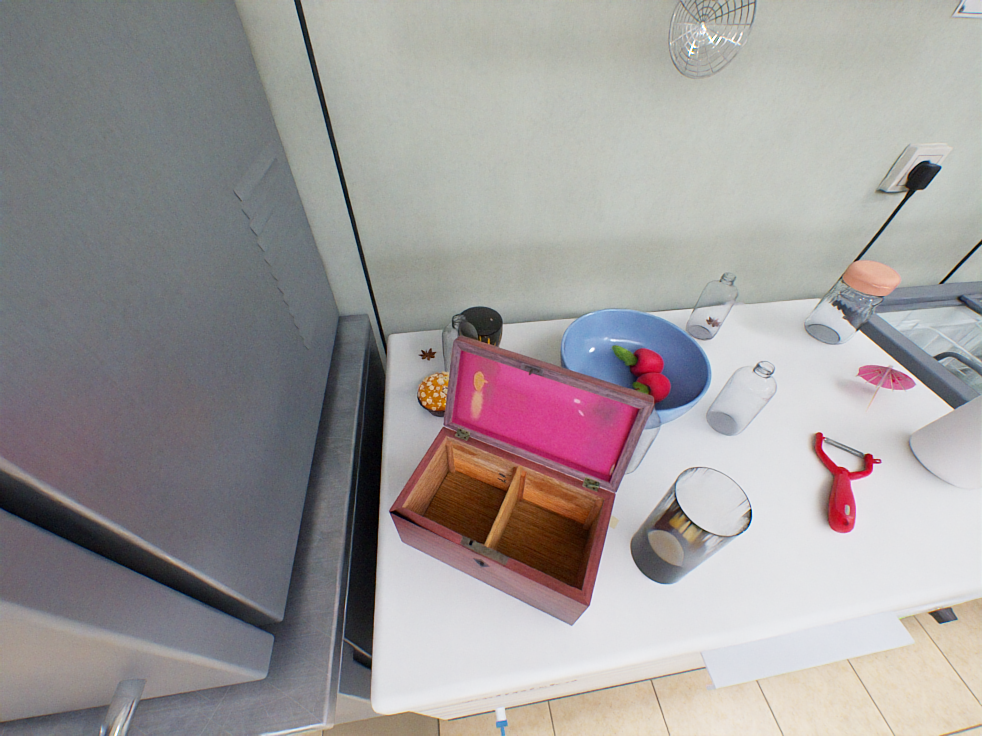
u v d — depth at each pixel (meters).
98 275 0.230
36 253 0.195
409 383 0.685
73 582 0.199
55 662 0.232
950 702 1.053
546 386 0.441
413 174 0.641
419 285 0.798
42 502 0.195
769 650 0.440
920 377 0.753
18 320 0.183
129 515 0.236
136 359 0.253
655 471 0.575
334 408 0.647
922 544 0.507
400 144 0.606
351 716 0.690
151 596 0.248
